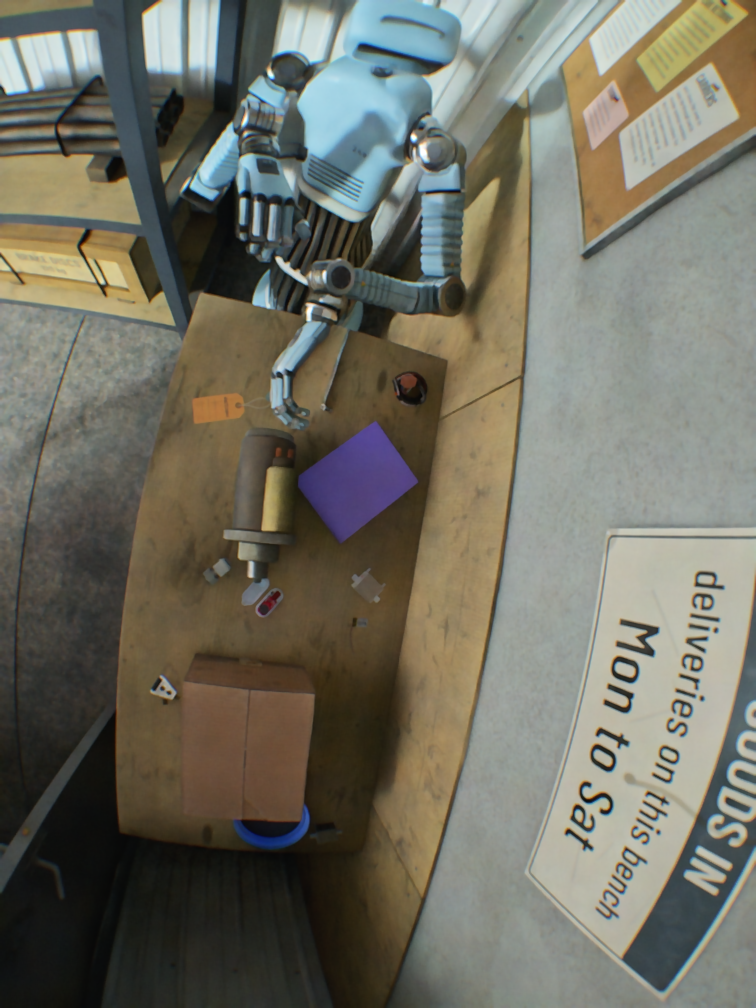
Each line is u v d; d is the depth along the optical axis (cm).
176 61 74.6
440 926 48.2
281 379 68.6
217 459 81.3
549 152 67.3
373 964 60.1
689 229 35.3
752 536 26.7
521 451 64.5
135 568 74.3
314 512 87.1
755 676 23.3
